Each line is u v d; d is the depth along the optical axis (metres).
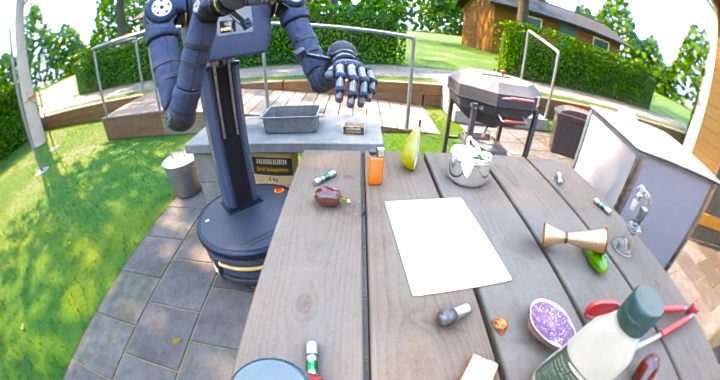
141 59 4.531
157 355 0.843
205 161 1.516
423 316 0.323
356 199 0.532
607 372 0.140
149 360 0.814
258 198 1.329
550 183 0.603
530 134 1.341
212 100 0.989
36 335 0.673
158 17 0.586
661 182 0.511
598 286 0.332
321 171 0.618
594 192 0.565
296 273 0.379
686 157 0.512
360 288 0.362
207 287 1.185
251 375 0.094
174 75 0.642
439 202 0.524
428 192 0.556
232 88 1.022
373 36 4.582
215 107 1.009
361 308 0.335
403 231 0.455
